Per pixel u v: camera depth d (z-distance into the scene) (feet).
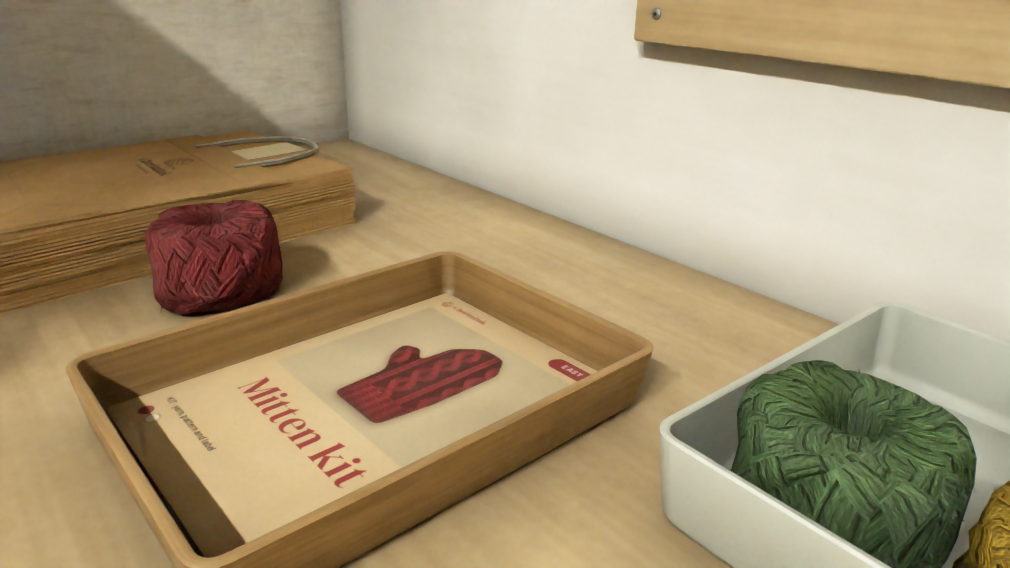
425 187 2.393
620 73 1.843
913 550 0.795
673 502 0.926
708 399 0.979
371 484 0.856
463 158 2.465
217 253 1.439
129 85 2.461
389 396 1.180
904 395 0.909
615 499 1.009
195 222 1.541
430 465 0.900
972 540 0.731
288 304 1.329
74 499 0.981
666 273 1.761
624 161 1.907
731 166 1.658
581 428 1.121
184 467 1.001
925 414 0.862
